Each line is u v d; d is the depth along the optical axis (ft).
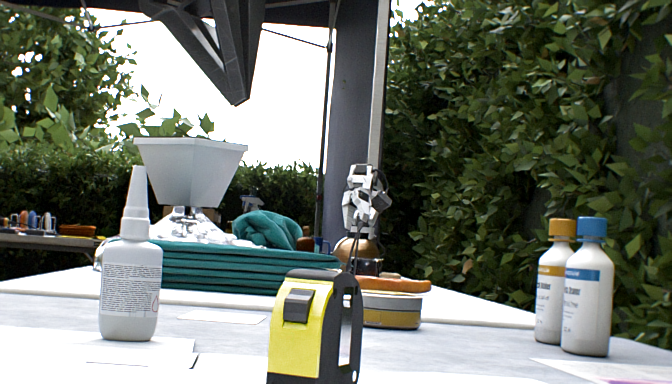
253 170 22.437
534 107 7.933
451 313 4.478
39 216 20.561
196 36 1.865
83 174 22.477
